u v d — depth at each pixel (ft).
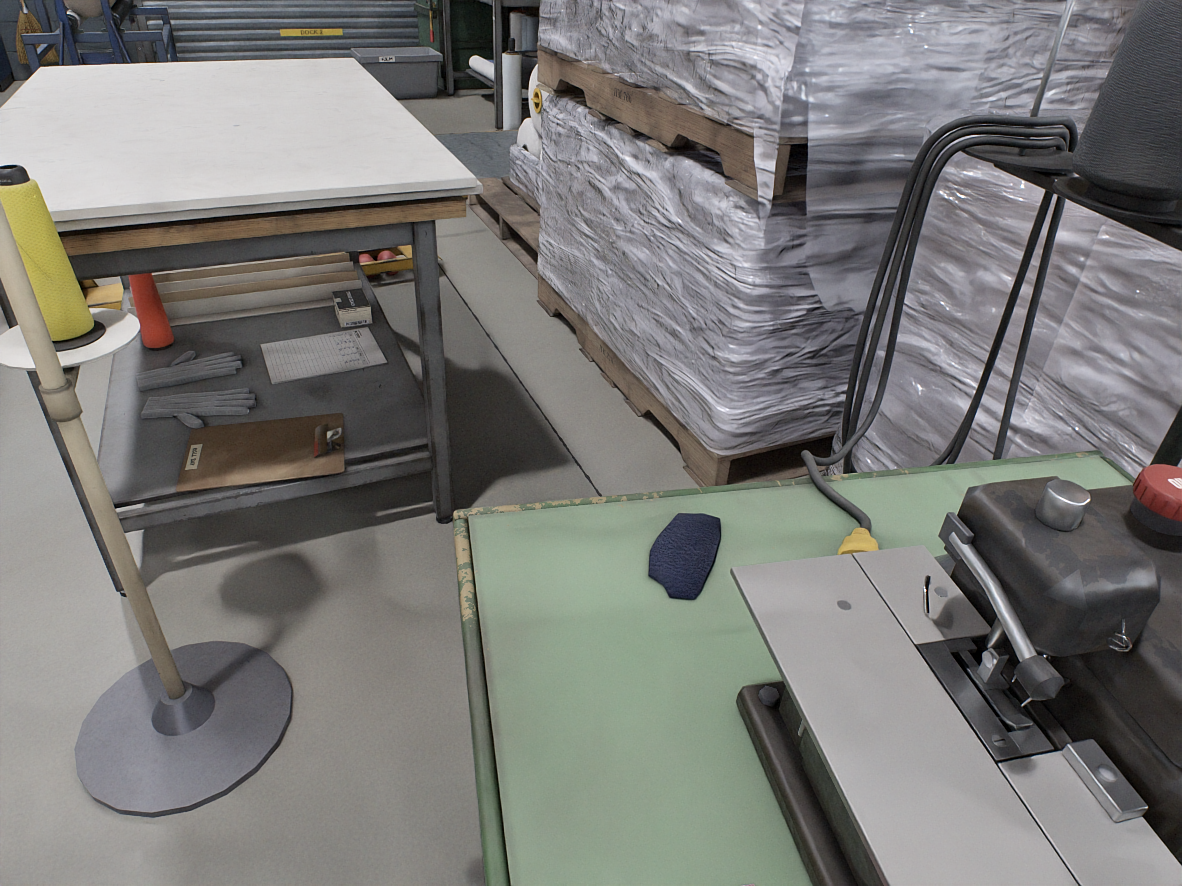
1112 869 0.909
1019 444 3.895
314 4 20.575
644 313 6.857
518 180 11.874
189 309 6.920
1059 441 3.569
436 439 5.339
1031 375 4.014
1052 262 3.666
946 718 1.082
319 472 5.129
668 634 1.714
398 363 6.428
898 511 2.117
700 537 1.973
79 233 3.712
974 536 1.034
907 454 4.516
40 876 3.535
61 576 5.132
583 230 7.467
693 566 1.883
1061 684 0.869
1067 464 2.347
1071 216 3.546
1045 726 1.102
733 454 5.989
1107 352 3.277
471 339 8.274
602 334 7.716
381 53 18.912
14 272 2.754
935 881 0.891
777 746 1.422
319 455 5.287
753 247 5.080
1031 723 1.061
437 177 4.096
